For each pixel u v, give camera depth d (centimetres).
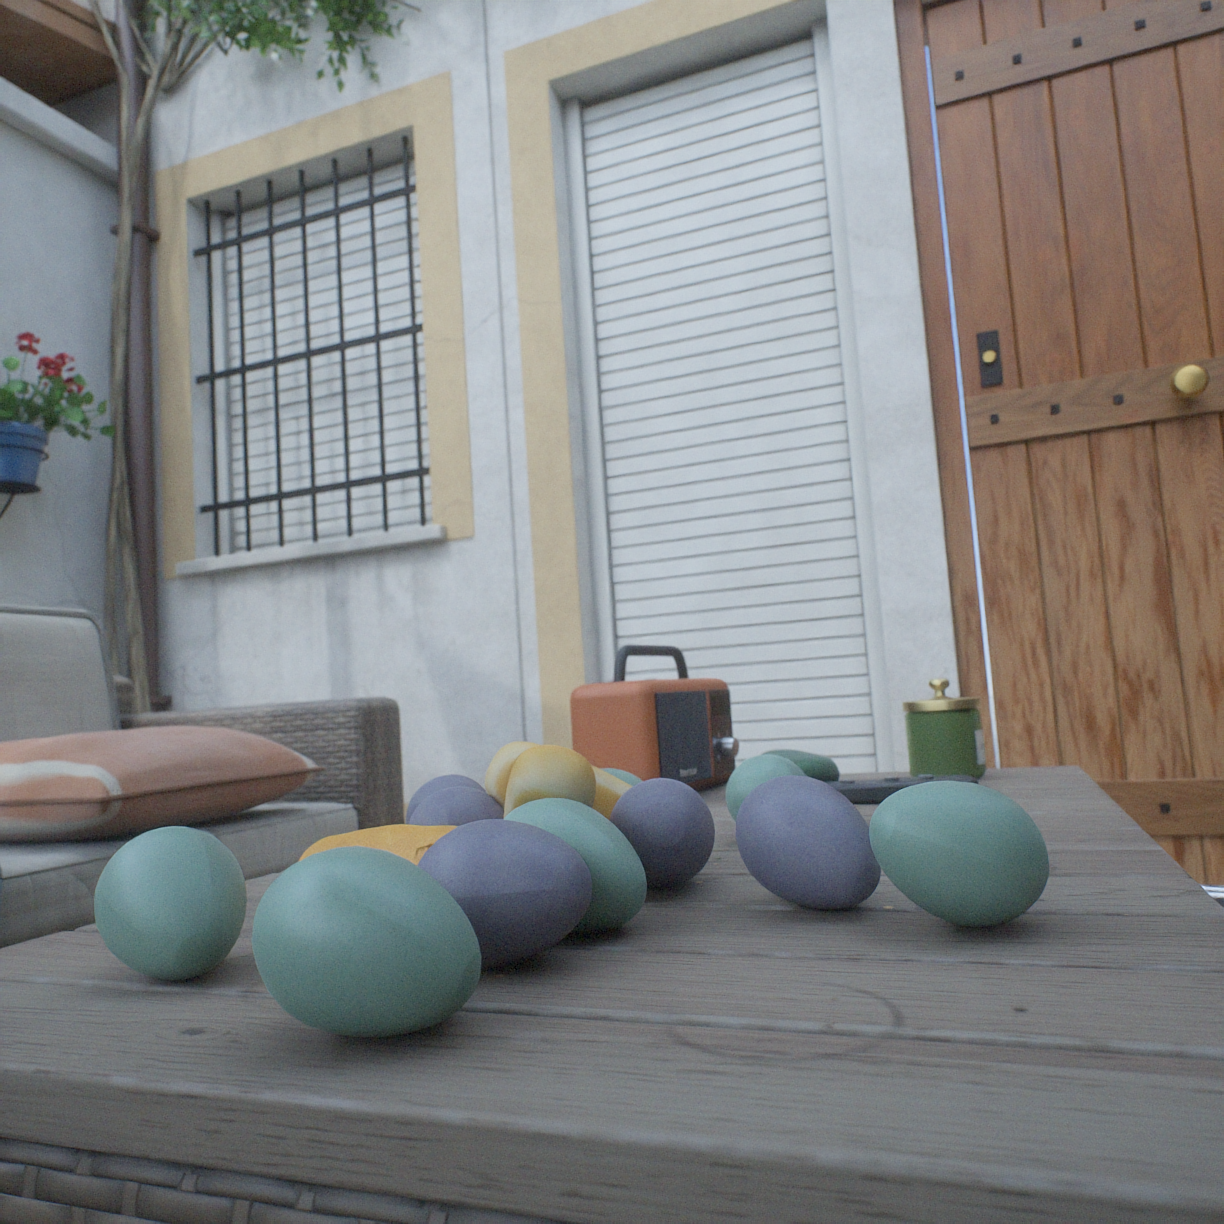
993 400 202.5
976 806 38.3
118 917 38.2
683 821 49.5
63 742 119.4
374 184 269.8
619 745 95.0
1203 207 191.0
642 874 42.8
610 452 238.1
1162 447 191.2
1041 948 36.4
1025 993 31.3
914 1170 20.7
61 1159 30.5
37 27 262.4
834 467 217.5
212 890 39.1
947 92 209.7
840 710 213.8
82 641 168.2
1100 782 190.8
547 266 235.8
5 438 231.4
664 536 231.6
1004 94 206.3
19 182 258.9
